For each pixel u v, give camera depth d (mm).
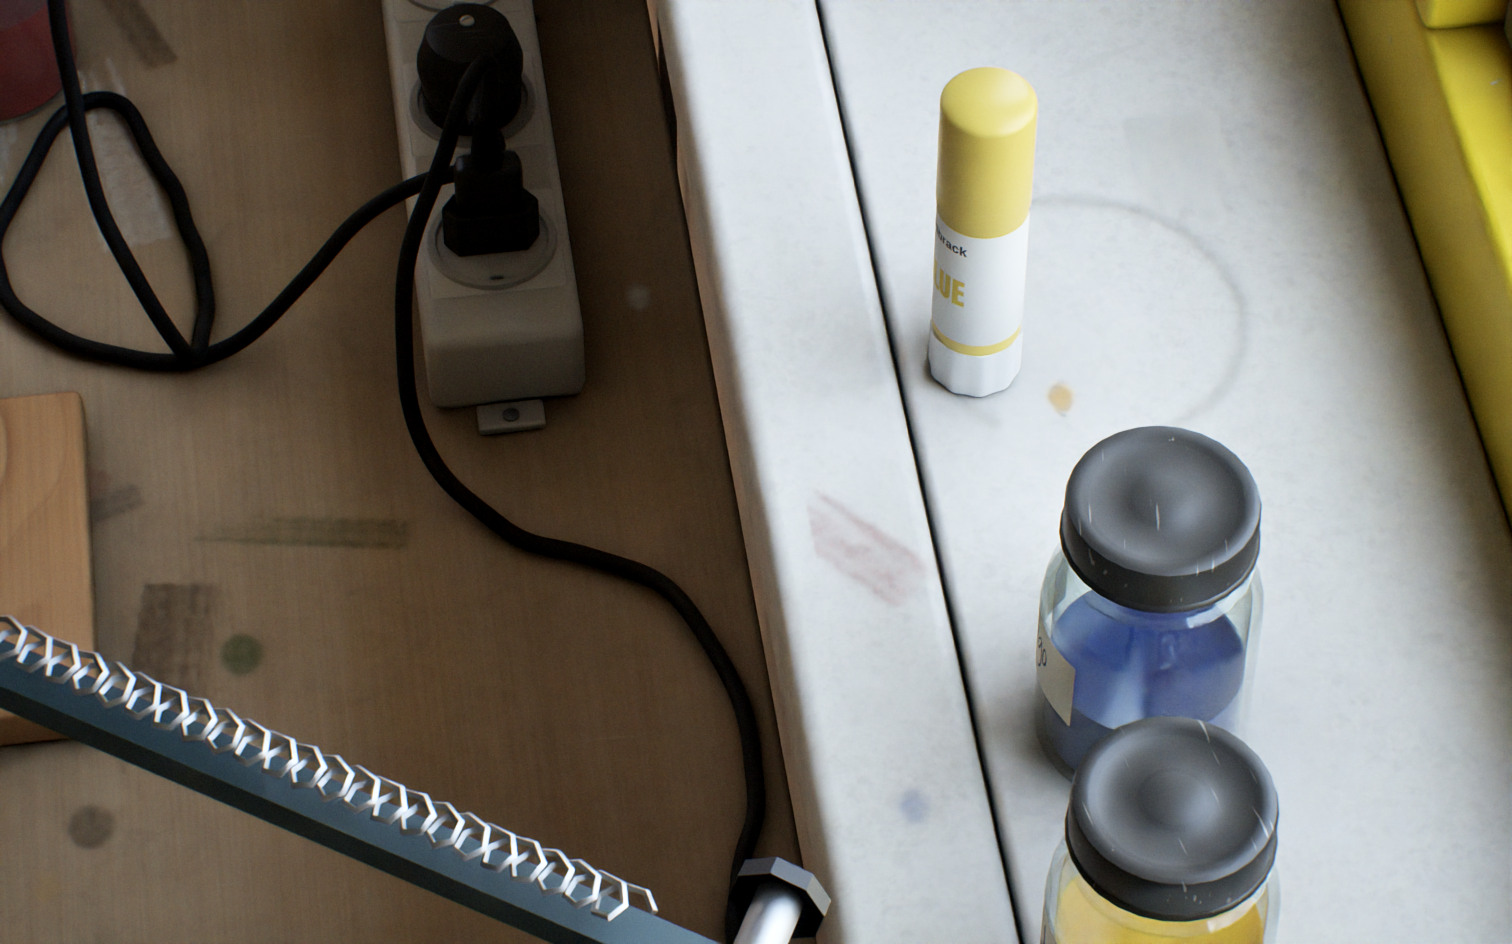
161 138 1644
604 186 1628
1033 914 1060
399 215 1618
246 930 1409
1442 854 1072
